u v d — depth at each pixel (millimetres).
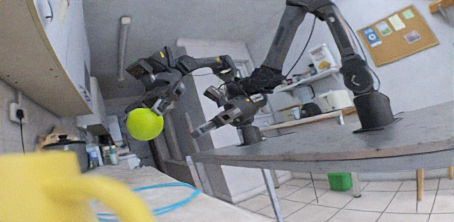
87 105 1202
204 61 639
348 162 240
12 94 565
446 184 743
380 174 1369
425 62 962
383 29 1172
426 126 195
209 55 2362
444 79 855
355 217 963
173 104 2937
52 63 553
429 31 852
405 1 922
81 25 1013
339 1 1418
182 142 2965
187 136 2575
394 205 885
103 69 2404
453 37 704
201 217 159
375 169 203
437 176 898
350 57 334
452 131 128
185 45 2242
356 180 1264
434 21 791
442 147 127
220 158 585
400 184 1125
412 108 1119
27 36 355
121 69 2405
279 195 1852
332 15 355
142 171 583
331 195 1469
